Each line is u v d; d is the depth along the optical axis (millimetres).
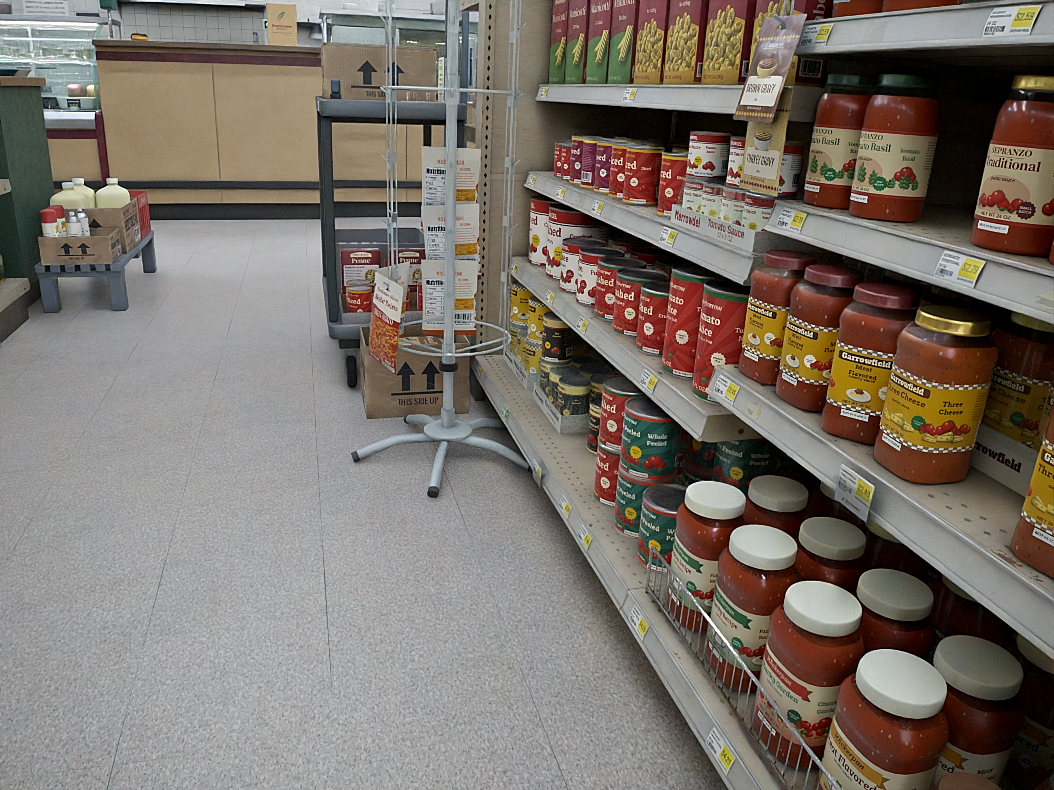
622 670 1317
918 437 806
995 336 841
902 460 824
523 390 2113
